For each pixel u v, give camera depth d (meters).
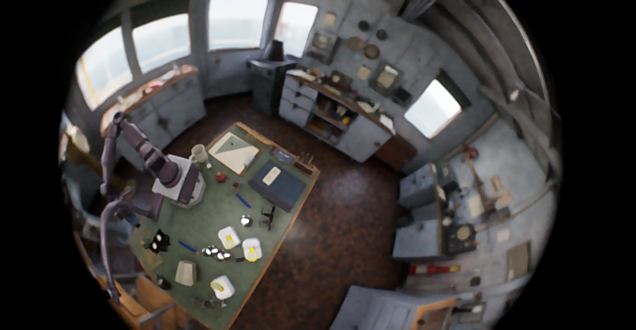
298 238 1.289
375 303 0.595
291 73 1.557
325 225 1.468
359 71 1.583
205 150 0.680
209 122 1.753
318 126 2.305
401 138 1.910
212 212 0.515
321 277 1.070
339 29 1.253
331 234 1.419
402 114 1.696
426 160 1.959
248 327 0.476
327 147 2.238
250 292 0.353
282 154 0.841
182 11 0.474
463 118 1.137
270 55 1.498
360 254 1.337
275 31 1.533
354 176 2.057
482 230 0.486
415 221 1.723
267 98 2.016
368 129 1.675
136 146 0.210
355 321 0.542
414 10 0.507
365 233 1.534
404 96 1.391
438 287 0.585
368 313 0.545
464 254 0.587
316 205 1.591
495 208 0.439
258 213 0.603
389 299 0.540
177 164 0.401
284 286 0.917
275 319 0.633
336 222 1.529
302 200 0.723
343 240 1.407
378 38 1.142
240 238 0.499
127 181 0.660
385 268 1.260
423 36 0.830
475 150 0.997
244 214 0.574
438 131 1.521
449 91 1.060
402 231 1.456
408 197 1.797
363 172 2.172
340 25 1.206
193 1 0.475
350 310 0.701
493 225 0.375
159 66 0.754
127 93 0.488
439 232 0.890
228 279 0.354
